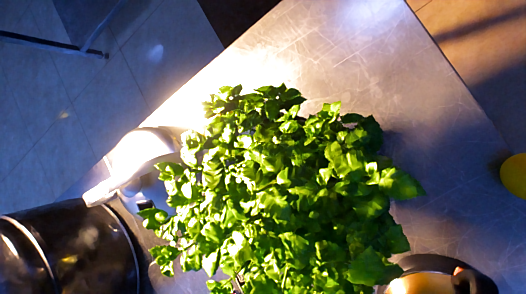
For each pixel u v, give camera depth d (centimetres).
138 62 181.1
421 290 36.3
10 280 51.1
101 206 71.5
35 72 229.5
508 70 104.3
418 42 42.0
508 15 103.2
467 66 109.5
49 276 53.0
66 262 56.2
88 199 39.7
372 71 44.9
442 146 41.6
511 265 39.1
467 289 34.9
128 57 184.6
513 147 105.3
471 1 107.5
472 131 39.9
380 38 44.1
